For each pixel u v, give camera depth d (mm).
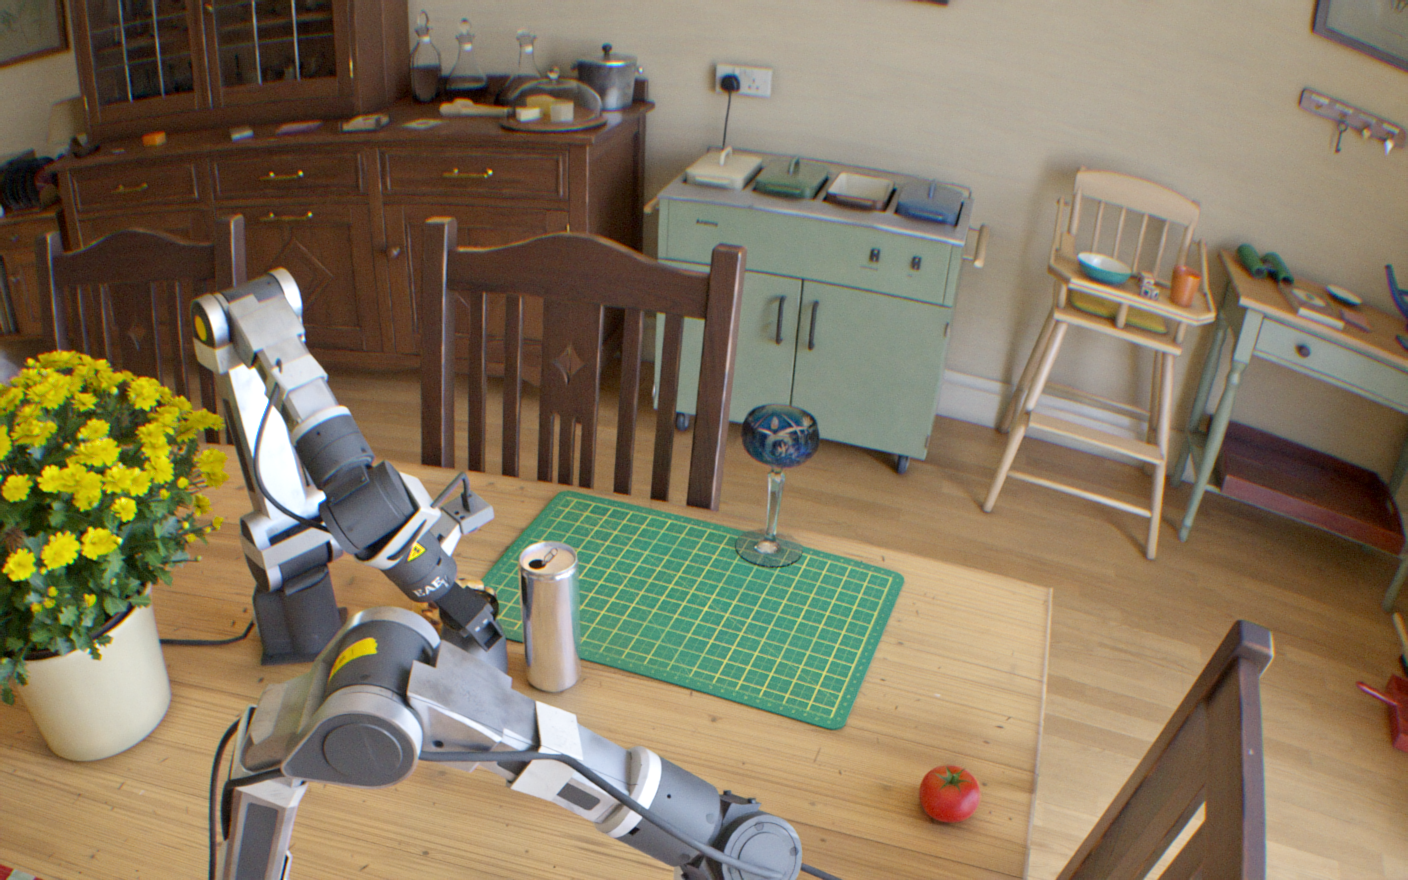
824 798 1104
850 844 1069
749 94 2479
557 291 1285
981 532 2724
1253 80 1998
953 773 1069
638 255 1231
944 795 1055
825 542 1373
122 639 1028
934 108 2394
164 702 1151
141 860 1035
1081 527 2776
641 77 2535
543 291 1289
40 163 2718
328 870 1034
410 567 994
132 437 976
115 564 892
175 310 1447
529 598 1090
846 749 1146
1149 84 2129
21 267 2992
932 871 1051
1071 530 2763
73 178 2616
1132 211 2437
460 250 1279
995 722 1180
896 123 2462
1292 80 1948
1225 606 2605
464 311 2794
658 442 1394
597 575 1310
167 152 2485
